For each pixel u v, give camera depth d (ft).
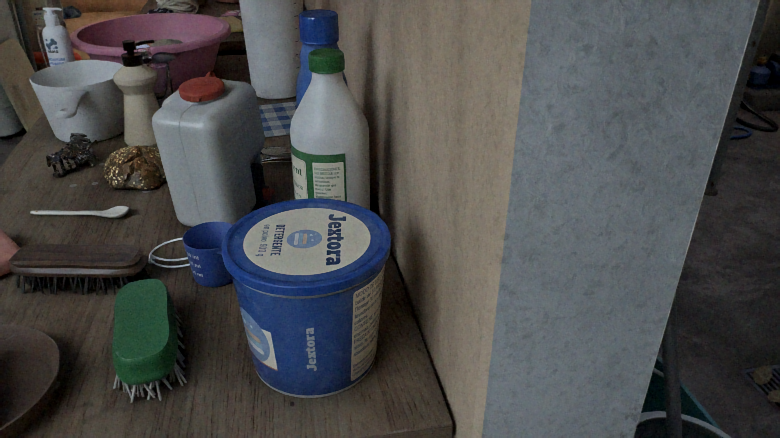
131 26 4.659
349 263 1.711
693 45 1.198
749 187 8.544
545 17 1.115
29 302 2.267
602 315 1.508
